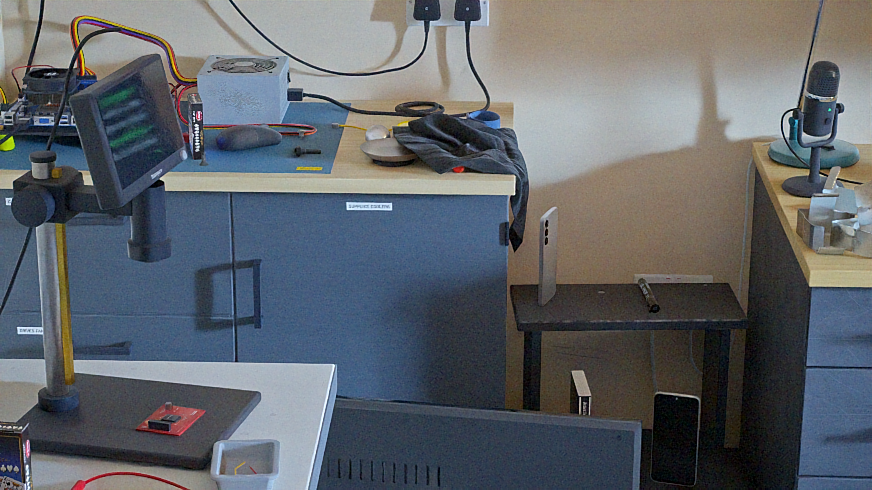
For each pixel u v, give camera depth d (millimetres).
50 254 1864
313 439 1886
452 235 3064
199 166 3060
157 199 1817
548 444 2672
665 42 3427
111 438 1848
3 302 1934
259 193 3052
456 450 2701
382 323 3115
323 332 3124
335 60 3458
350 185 3009
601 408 3656
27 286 3116
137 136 1792
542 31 3429
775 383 3178
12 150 3144
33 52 3466
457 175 3024
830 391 2898
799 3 3397
